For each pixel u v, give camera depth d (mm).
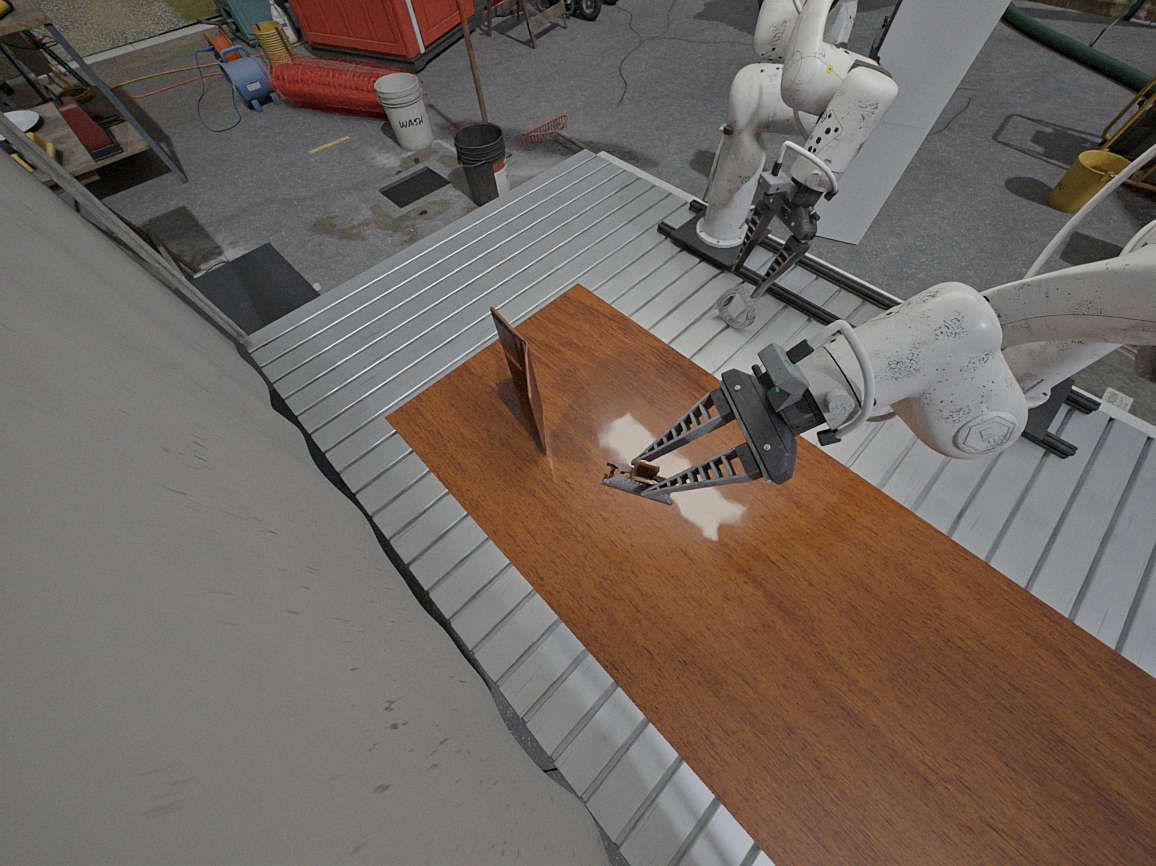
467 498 700
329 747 231
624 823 492
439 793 302
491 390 809
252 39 4047
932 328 304
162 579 214
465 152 2346
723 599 609
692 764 516
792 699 546
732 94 734
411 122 2860
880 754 515
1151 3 4459
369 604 436
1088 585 606
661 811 496
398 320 911
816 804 494
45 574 164
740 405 399
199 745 167
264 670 227
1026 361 675
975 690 545
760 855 474
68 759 128
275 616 273
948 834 478
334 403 806
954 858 468
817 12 546
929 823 483
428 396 807
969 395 316
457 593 626
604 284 964
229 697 194
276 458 528
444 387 816
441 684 430
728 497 686
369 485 731
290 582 330
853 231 2305
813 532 653
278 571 332
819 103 593
